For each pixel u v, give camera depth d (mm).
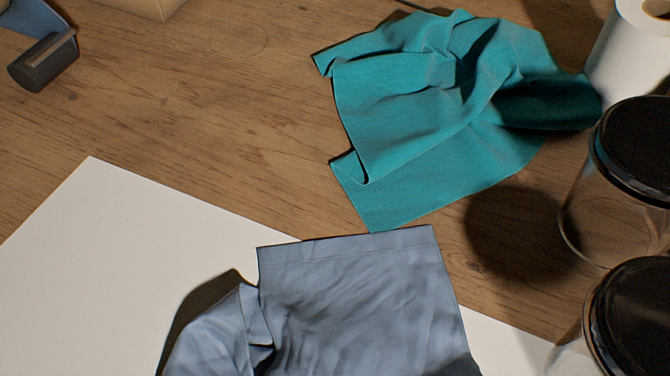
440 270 415
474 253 426
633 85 462
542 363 374
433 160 480
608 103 487
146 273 416
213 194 462
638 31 429
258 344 381
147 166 481
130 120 514
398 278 410
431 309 393
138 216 448
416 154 473
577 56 564
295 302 392
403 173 471
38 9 523
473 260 423
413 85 527
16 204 458
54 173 477
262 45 578
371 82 533
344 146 493
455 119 485
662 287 287
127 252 428
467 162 477
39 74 519
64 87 541
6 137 502
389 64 527
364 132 495
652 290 286
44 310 400
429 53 532
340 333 373
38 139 501
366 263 418
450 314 392
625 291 286
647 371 261
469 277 414
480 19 549
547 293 406
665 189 326
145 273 416
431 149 487
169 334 388
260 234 436
